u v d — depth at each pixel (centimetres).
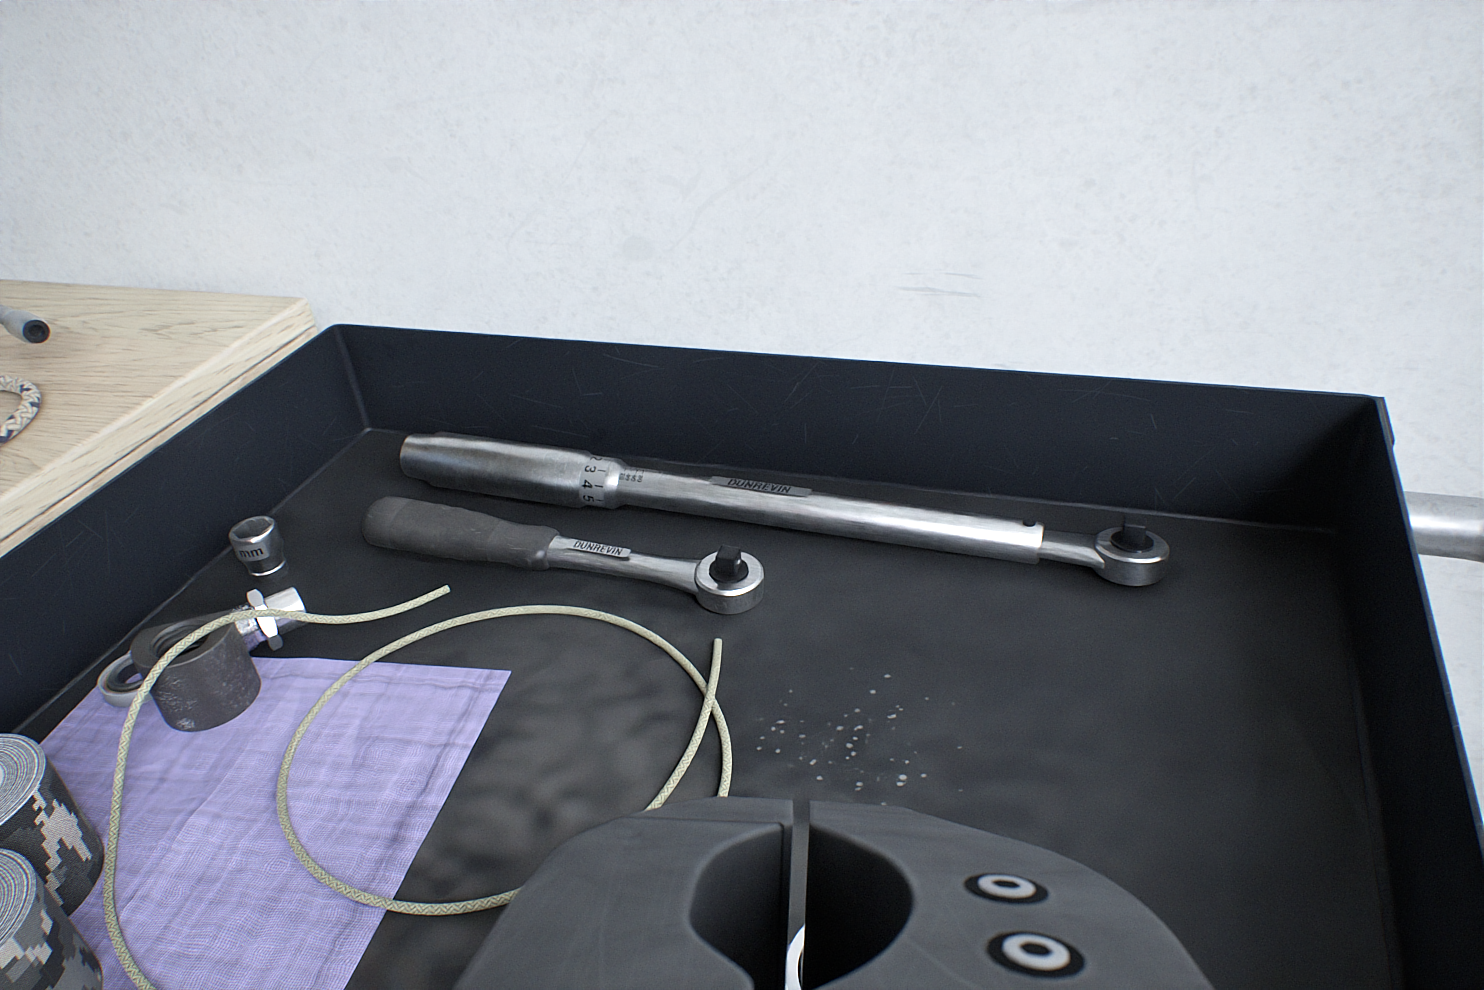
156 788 42.9
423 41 55.8
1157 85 45.5
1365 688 40.8
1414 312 47.0
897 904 11.7
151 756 44.4
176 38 60.8
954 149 49.8
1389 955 32.6
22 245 74.5
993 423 51.9
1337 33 42.4
